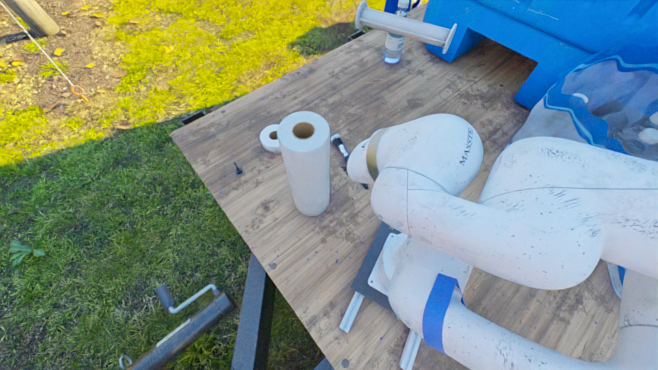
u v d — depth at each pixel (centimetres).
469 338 23.9
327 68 96.4
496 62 99.2
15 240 120.3
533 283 18.9
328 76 94.1
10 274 112.9
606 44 62.6
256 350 58.8
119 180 135.8
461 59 100.0
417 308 27.7
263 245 62.1
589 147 19.7
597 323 54.7
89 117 157.4
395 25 57.8
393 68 96.8
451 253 22.5
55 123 156.0
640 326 21.0
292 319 104.9
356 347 51.8
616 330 54.1
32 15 187.2
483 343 23.2
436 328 26.0
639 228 16.8
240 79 178.6
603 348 52.4
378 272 55.0
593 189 17.7
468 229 19.4
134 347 99.0
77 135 151.0
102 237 120.2
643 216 16.7
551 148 20.1
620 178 17.5
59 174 138.6
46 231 122.8
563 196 18.0
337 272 59.1
